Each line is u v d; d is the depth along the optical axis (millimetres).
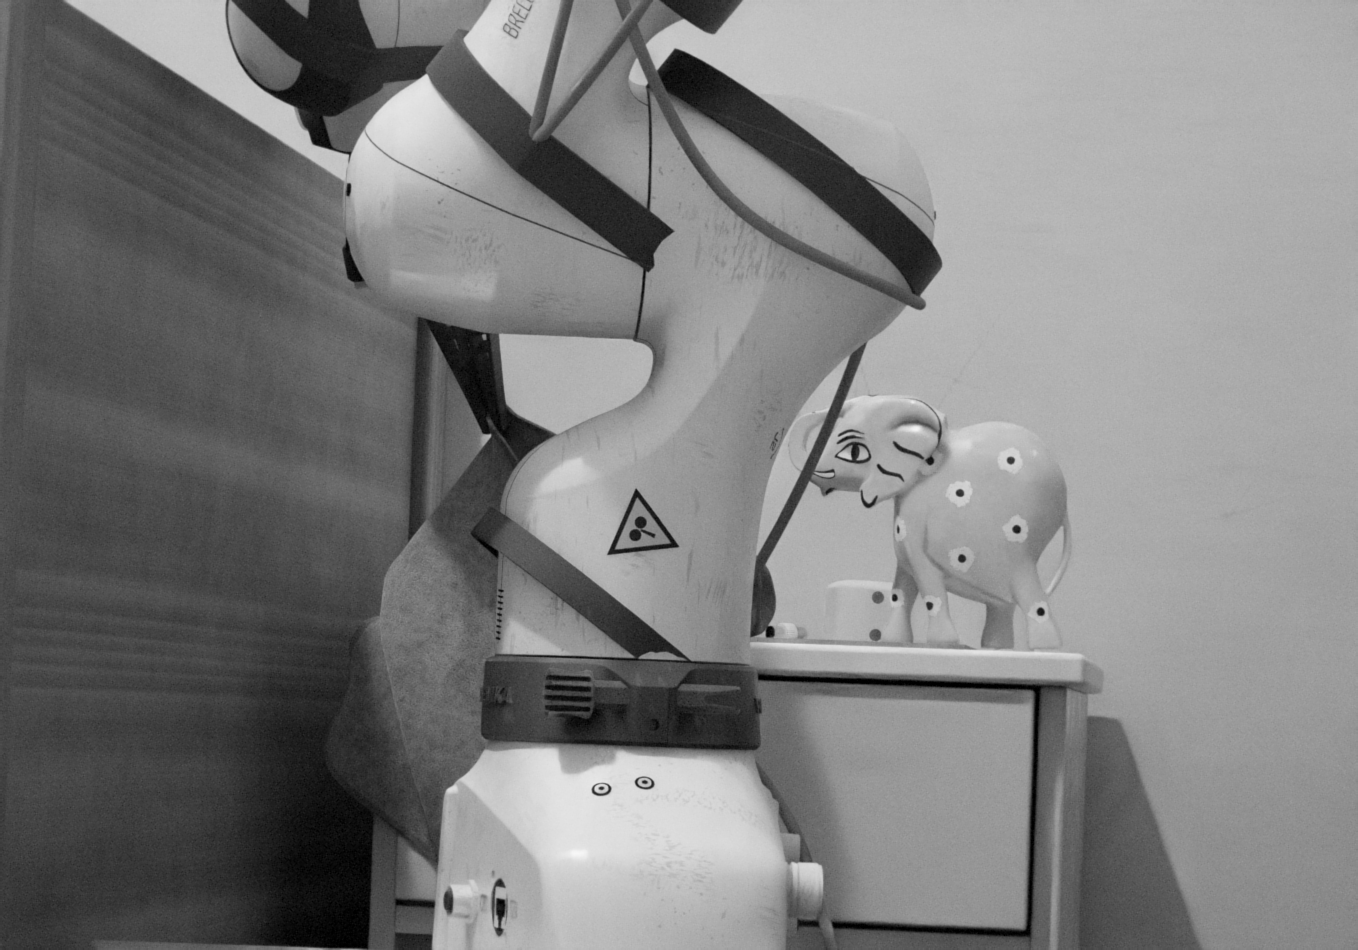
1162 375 2329
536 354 2409
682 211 1441
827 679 2056
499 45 1438
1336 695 2293
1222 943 2295
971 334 2355
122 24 2483
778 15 2395
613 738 1409
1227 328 2324
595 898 1349
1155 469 2326
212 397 1872
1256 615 2307
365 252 1464
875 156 1460
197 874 1867
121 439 1715
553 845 1366
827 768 1938
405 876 1978
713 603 1444
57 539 1623
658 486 1434
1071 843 2077
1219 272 2327
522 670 1440
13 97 1509
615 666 1421
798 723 1943
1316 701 2295
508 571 1463
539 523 1447
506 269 1446
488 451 1978
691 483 1438
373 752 1974
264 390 1975
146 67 1736
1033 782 2031
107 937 1712
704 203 1442
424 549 1967
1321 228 2317
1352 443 2303
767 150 1446
